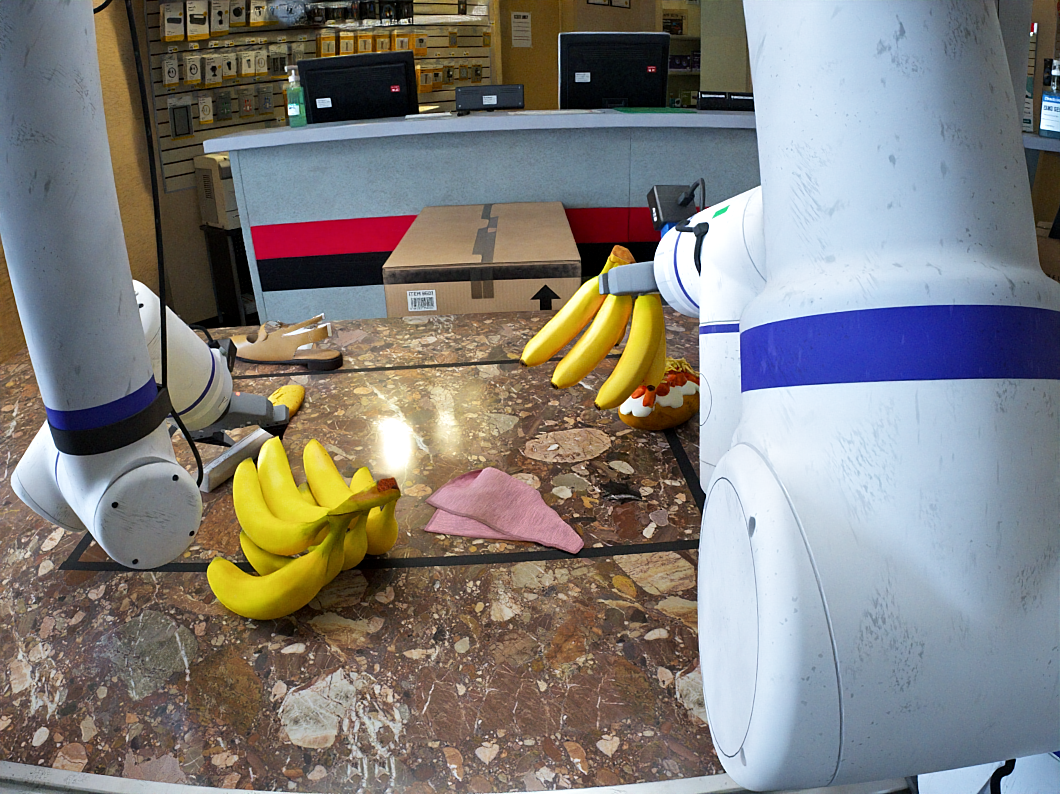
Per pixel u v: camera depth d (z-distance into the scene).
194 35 3.342
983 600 0.230
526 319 1.438
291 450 0.970
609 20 5.829
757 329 0.302
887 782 0.421
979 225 0.251
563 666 0.602
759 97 0.322
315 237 2.264
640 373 0.836
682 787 0.439
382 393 1.134
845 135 0.272
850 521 0.251
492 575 0.720
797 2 0.286
